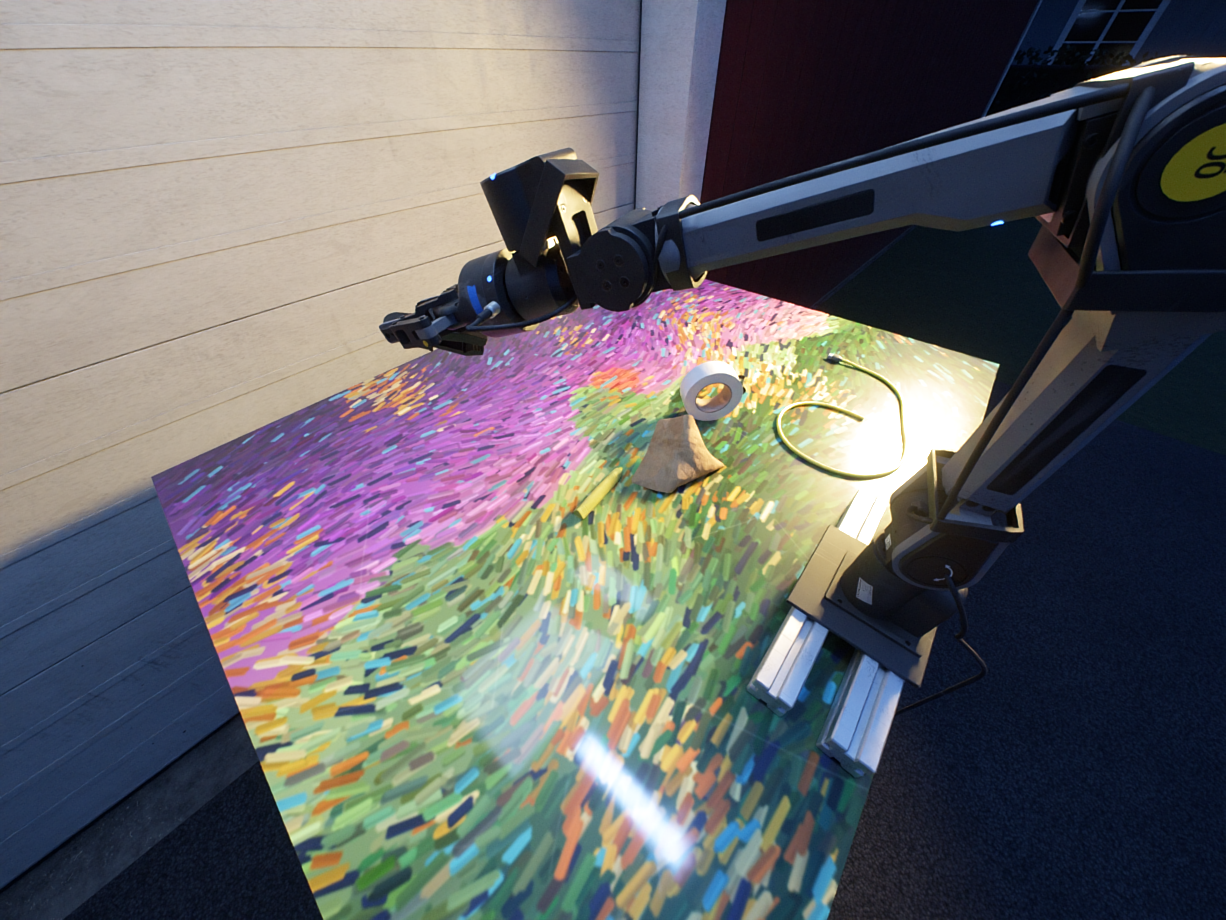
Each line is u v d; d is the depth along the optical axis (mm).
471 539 555
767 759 374
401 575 516
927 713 1140
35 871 916
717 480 629
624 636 458
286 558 536
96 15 484
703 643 452
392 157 785
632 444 691
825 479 628
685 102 1059
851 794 355
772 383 819
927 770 1046
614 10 968
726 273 1725
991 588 1412
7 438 592
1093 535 1564
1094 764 1046
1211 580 1417
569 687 421
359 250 821
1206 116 138
